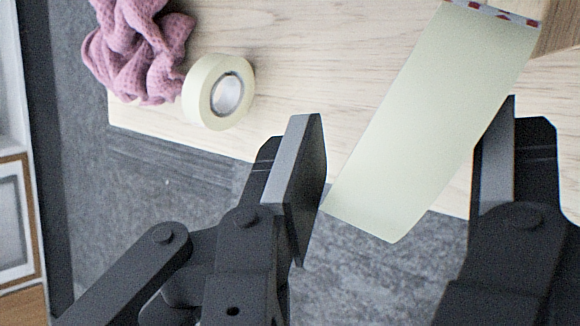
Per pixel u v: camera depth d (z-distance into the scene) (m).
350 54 0.376
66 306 2.190
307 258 1.171
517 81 0.303
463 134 0.118
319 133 0.156
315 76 0.402
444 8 0.125
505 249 0.104
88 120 1.752
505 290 0.094
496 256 0.104
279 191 0.137
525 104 0.303
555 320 0.109
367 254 1.050
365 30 0.363
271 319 0.113
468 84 0.118
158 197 1.552
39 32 1.783
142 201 1.623
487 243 0.106
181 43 0.470
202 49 0.488
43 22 1.779
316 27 0.392
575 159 0.292
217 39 0.470
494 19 0.123
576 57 0.281
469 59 0.118
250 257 0.125
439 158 0.121
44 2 1.759
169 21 0.471
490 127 0.126
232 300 0.113
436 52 0.120
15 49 1.711
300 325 1.238
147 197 1.596
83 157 1.840
